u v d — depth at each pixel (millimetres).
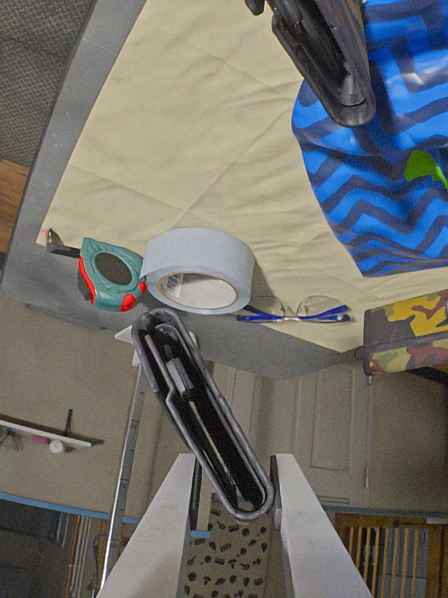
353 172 351
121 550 4041
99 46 282
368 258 462
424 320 508
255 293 580
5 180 1835
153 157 379
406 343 509
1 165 1745
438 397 3180
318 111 289
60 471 2219
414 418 2970
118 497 697
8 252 563
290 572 116
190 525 147
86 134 360
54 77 1316
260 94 307
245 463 175
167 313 185
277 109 317
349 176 355
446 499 2896
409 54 254
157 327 192
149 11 254
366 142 286
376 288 531
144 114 335
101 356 2546
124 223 473
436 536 3086
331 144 304
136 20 262
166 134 353
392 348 521
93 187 423
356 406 2728
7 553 6671
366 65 165
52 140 370
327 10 126
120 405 2507
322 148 345
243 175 387
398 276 500
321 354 748
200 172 390
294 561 119
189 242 456
